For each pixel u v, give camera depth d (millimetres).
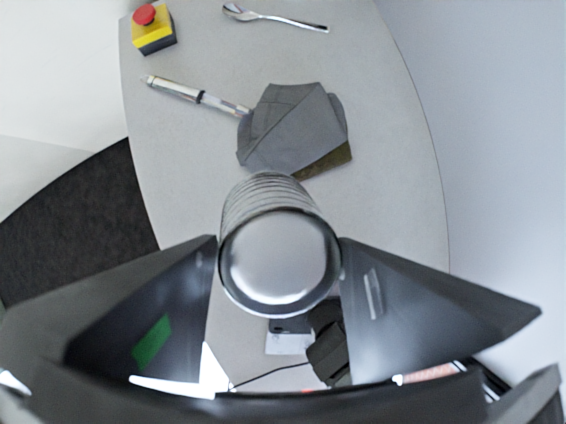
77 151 787
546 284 152
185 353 58
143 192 319
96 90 489
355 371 70
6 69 174
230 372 369
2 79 184
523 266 199
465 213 323
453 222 362
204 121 317
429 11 213
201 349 75
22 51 177
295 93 305
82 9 204
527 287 189
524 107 147
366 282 73
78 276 995
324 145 290
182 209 328
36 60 229
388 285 58
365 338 68
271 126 286
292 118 287
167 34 260
